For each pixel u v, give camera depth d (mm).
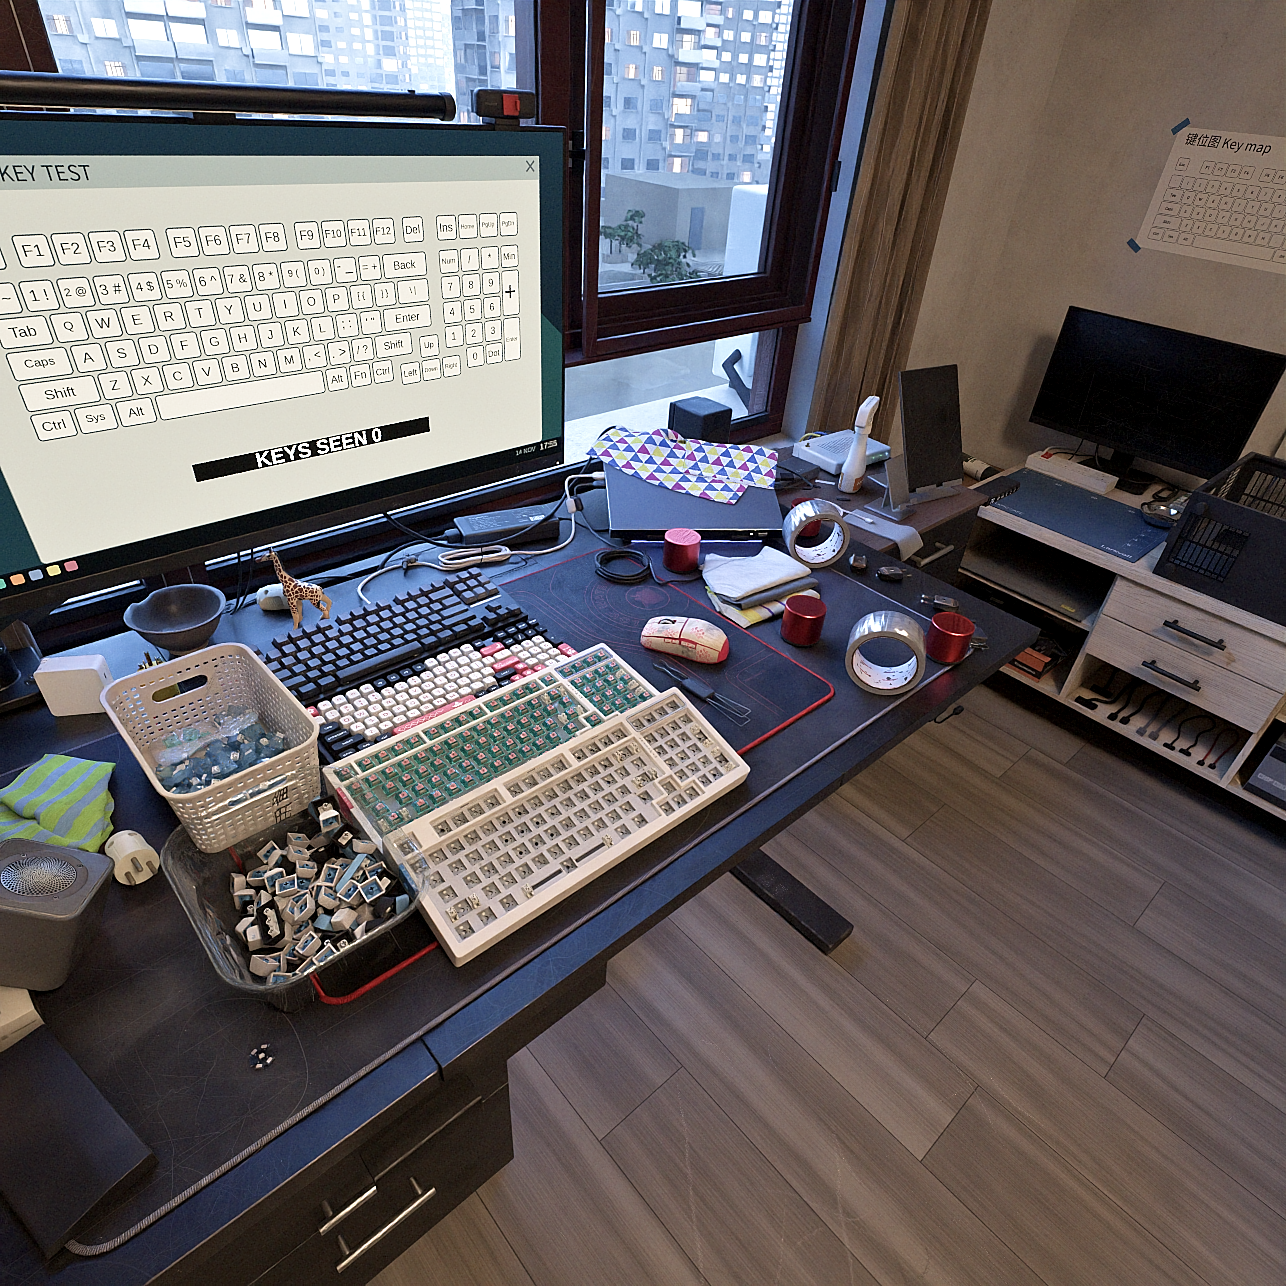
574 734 950
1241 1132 1387
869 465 1879
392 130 829
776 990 1544
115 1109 599
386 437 988
